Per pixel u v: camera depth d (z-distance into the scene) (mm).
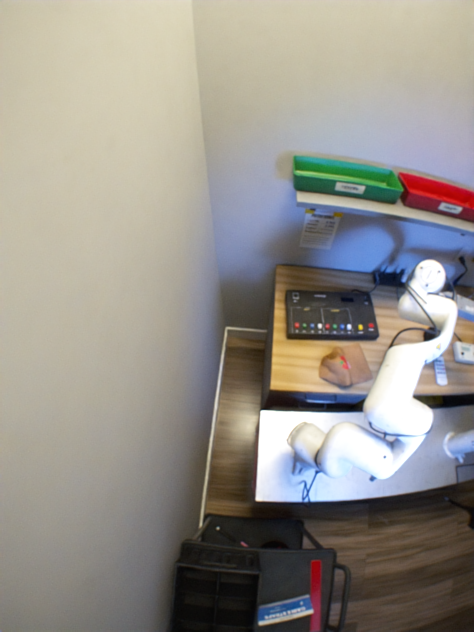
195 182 803
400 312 582
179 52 471
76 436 305
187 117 627
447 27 370
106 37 230
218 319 1580
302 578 684
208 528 1241
